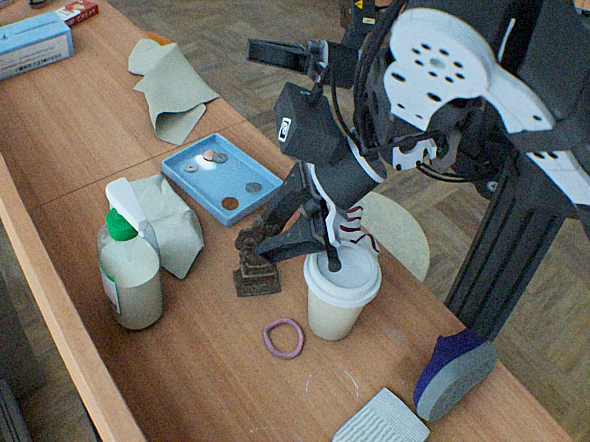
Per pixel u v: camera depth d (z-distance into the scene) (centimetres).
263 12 331.9
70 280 60.9
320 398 51.8
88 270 62.0
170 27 312.3
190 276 61.8
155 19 320.5
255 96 259.3
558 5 23.0
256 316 58.3
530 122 25.6
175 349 55.2
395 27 25.6
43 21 96.5
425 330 57.4
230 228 67.2
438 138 67.6
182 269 61.3
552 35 23.1
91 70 93.8
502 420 49.9
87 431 142.8
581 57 23.5
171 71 89.3
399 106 33.2
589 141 24.5
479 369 49.6
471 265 58.7
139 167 74.9
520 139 27.4
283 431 49.4
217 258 63.8
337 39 309.0
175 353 54.9
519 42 26.1
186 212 64.9
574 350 162.9
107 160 75.8
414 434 48.1
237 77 271.6
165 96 85.6
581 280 184.7
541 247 50.3
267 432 49.3
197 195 69.2
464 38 22.5
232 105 253.0
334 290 49.6
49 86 90.1
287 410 50.9
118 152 77.1
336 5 347.3
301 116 43.4
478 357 49.4
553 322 171.0
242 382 52.8
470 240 197.1
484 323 59.9
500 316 58.7
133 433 37.3
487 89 25.5
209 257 63.8
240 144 79.0
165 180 69.8
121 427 37.5
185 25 314.6
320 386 52.7
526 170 41.9
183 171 73.8
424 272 100.9
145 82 87.8
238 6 337.5
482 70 23.3
